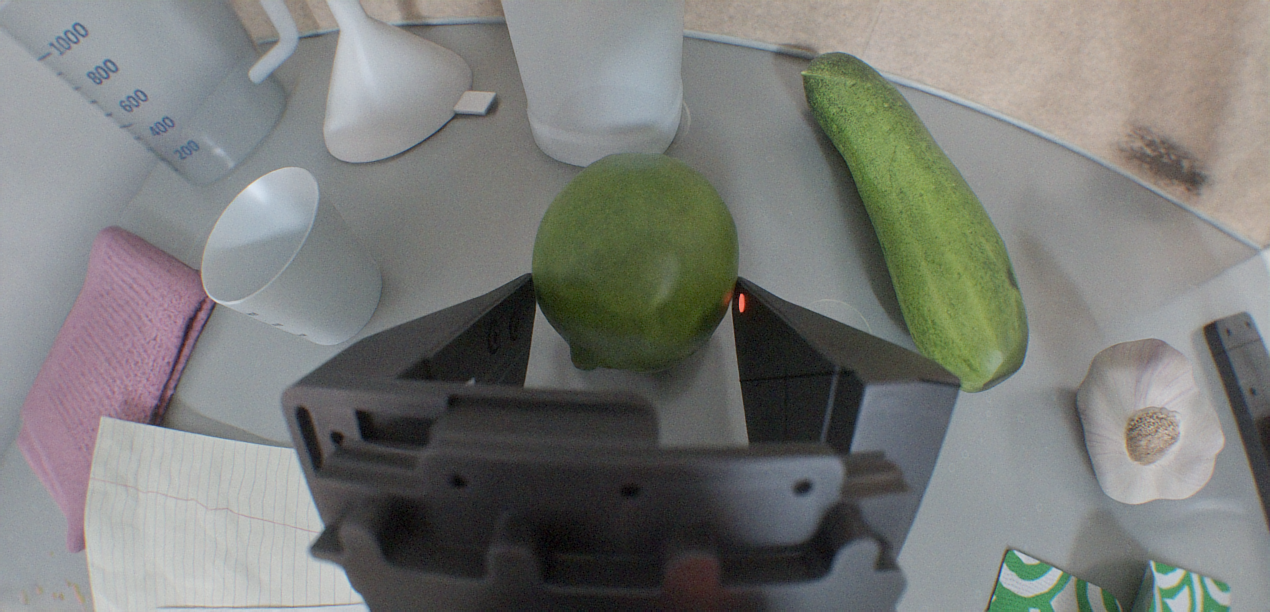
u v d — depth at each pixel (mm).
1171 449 90
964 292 118
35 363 158
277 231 146
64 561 106
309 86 238
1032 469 130
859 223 178
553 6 120
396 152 199
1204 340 146
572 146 178
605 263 107
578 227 110
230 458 134
